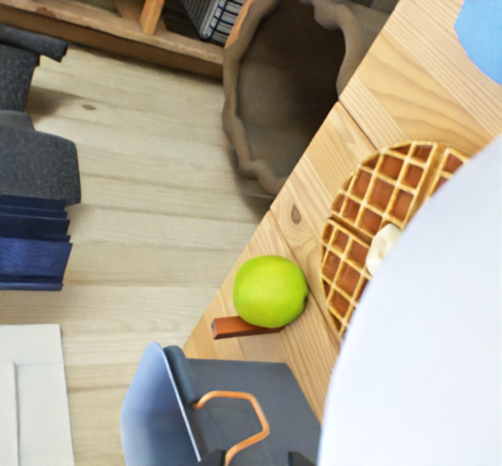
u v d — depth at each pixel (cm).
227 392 38.2
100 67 123.0
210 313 64.8
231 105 105.3
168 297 81.0
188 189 104.7
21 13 113.6
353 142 45.0
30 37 87.5
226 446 38.5
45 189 75.3
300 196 50.9
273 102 112.5
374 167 41.0
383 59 42.7
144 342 73.1
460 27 34.2
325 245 44.5
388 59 42.2
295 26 106.0
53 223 59.4
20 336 64.8
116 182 96.5
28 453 55.7
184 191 102.4
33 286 59.0
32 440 56.8
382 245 36.8
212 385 43.1
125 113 113.4
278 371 48.3
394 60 41.7
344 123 46.2
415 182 37.4
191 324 79.1
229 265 92.5
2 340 63.5
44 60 114.5
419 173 37.2
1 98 88.2
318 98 121.1
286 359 50.7
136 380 46.9
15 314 67.5
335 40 112.5
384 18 92.4
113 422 62.9
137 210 92.8
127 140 106.5
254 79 110.5
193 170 109.1
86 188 90.7
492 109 33.9
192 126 122.0
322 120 121.0
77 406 62.4
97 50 128.4
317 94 120.7
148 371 46.0
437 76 37.9
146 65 134.1
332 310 43.1
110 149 102.2
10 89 88.5
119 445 61.3
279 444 41.5
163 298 80.4
